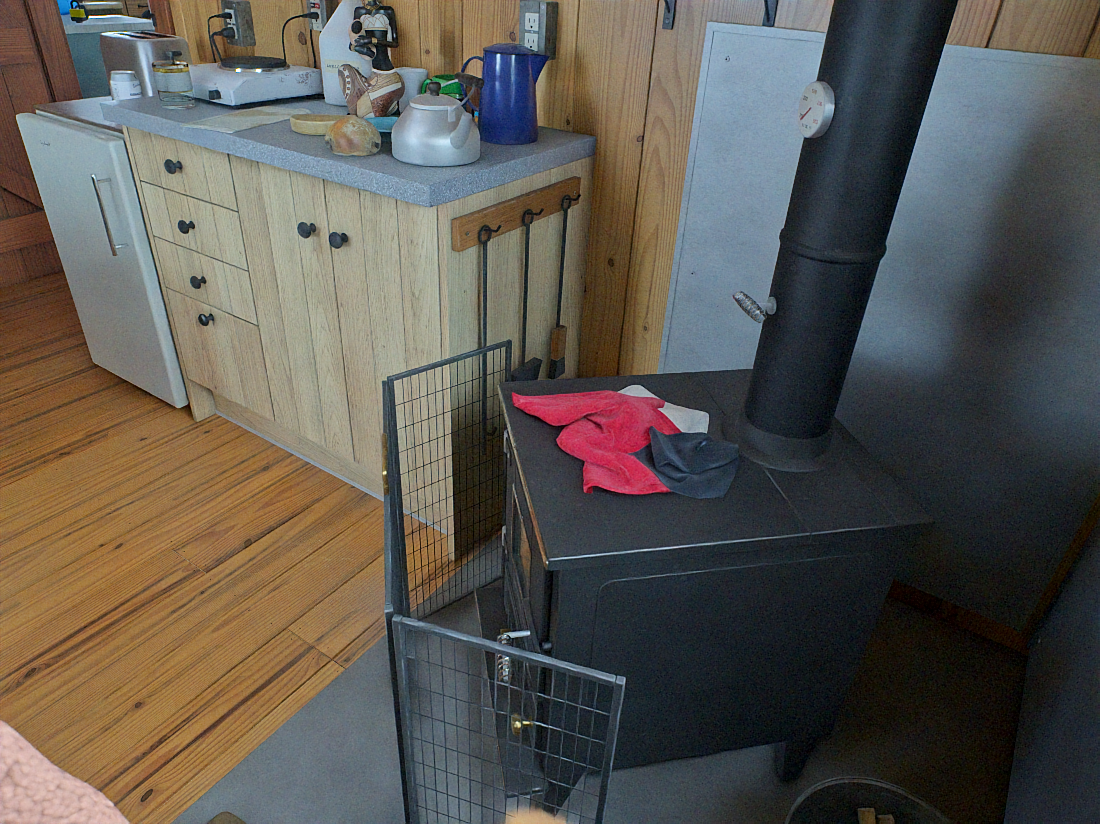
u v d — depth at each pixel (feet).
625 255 5.780
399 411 5.415
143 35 6.611
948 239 4.368
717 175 4.982
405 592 4.995
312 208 5.011
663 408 3.730
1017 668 5.181
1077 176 3.904
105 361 7.761
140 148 5.867
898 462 5.124
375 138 4.686
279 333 5.863
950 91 4.059
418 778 4.293
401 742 3.106
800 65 4.421
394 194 4.349
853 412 5.155
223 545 5.871
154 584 5.487
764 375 3.451
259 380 6.332
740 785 4.350
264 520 6.144
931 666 5.160
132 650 4.978
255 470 6.710
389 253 4.774
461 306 4.796
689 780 4.361
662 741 3.817
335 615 5.319
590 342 6.332
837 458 3.572
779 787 4.351
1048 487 4.643
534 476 3.362
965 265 4.375
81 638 5.042
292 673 4.884
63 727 4.485
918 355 4.741
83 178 6.418
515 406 3.866
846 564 3.332
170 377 7.103
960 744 4.650
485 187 4.594
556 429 3.700
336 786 4.230
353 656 5.023
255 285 5.771
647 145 5.299
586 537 3.029
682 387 4.120
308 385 5.942
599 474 3.349
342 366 5.577
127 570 5.595
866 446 5.206
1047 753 3.695
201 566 5.666
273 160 4.828
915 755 4.570
